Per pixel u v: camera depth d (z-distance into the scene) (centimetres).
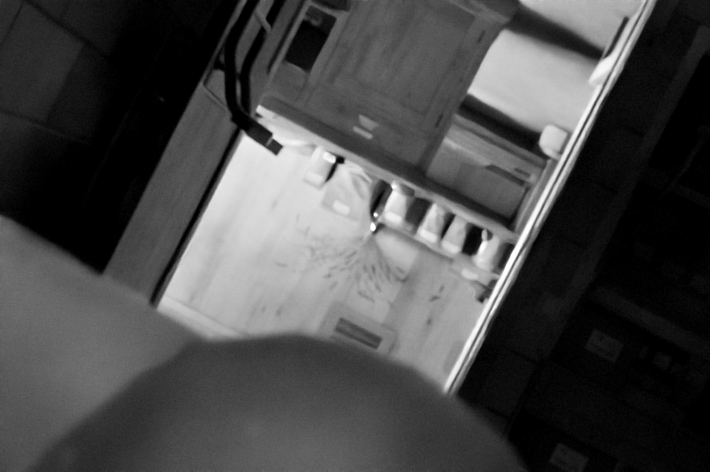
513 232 854.7
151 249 345.9
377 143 551.8
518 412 402.2
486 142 855.7
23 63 236.4
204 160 357.4
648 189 441.0
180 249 384.9
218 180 389.5
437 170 928.7
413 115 552.0
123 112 336.2
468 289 932.7
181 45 301.3
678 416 484.7
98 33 275.5
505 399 401.9
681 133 448.5
